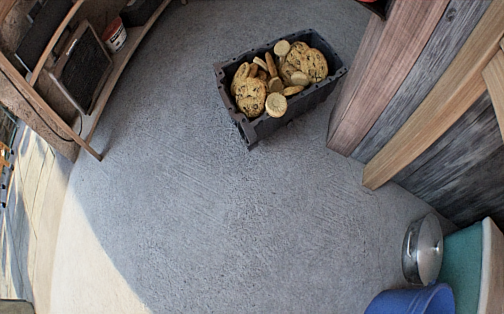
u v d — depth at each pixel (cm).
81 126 50.5
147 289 47.7
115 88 70.8
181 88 67.2
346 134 49.3
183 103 65.2
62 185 57.6
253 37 73.9
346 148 54.2
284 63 55.7
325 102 64.2
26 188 57.5
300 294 47.6
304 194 55.4
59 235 50.3
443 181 36.5
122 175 58.2
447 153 29.0
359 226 52.0
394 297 35.0
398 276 45.9
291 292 47.9
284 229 52.9
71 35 32.6
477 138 17.6
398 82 27.5
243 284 48.9
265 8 80.8
